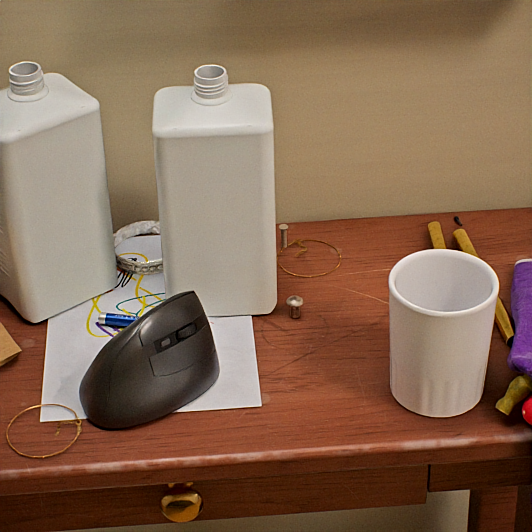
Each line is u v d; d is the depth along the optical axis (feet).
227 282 3.611
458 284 3.372
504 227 4.005
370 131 3.967
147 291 3.785
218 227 3.507
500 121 3.982
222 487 3.542
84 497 3.524
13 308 3.743
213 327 3.648
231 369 3.506
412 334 3.210
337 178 4.053
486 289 3.294
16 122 3.362
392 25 3.774
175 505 3.421
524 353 3.361
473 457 3.307
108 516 3.572
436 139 4.001
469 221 4.035
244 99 3.420
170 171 3.403
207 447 3.279
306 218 4.128
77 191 3.544
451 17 3.774
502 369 3.487
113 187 4.010
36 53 3.739
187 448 3.278
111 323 3.642
